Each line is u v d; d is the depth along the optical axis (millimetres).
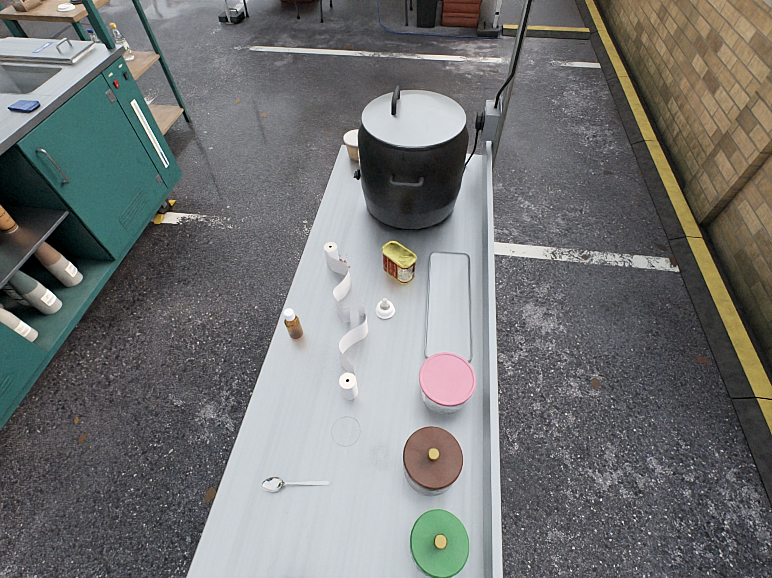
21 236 1704
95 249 2015
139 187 2184
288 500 800
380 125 1043
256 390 941
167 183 2413
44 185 1686
